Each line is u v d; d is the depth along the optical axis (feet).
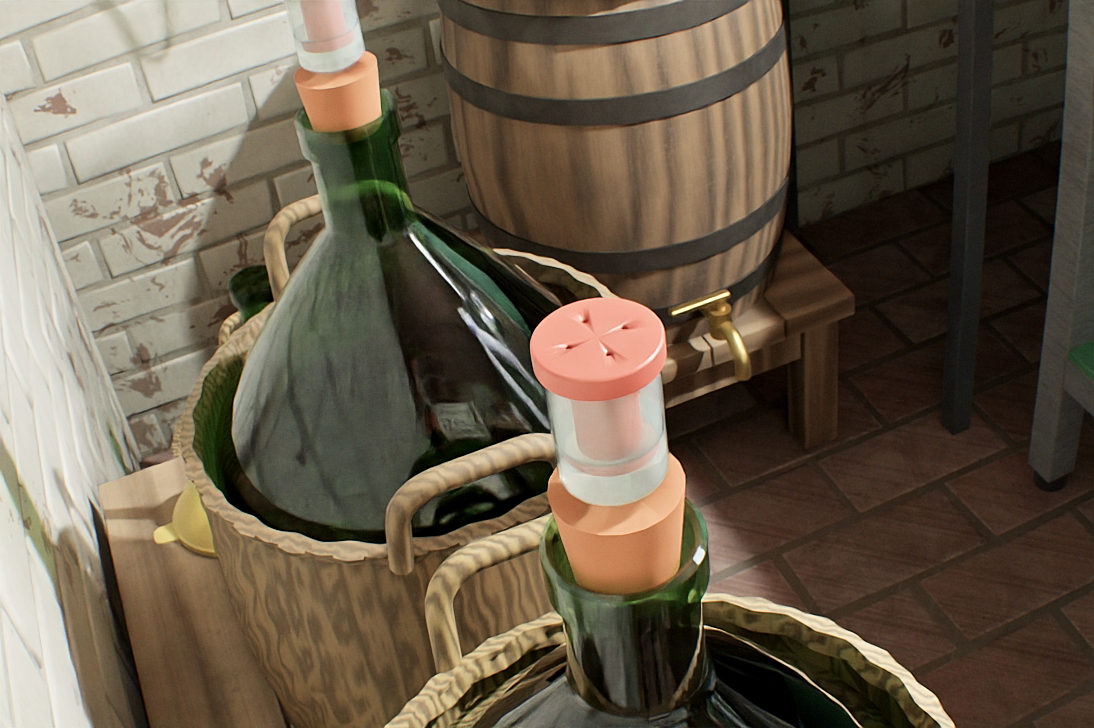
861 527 5.523
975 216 5.142
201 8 5.397
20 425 3.303
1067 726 4.597
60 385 4.407
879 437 5.911
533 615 2.588
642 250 4.966
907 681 2.040
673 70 4.553
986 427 5.850
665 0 4.417
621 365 1.299
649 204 4.837
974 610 5.093
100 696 3.025
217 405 2.996
